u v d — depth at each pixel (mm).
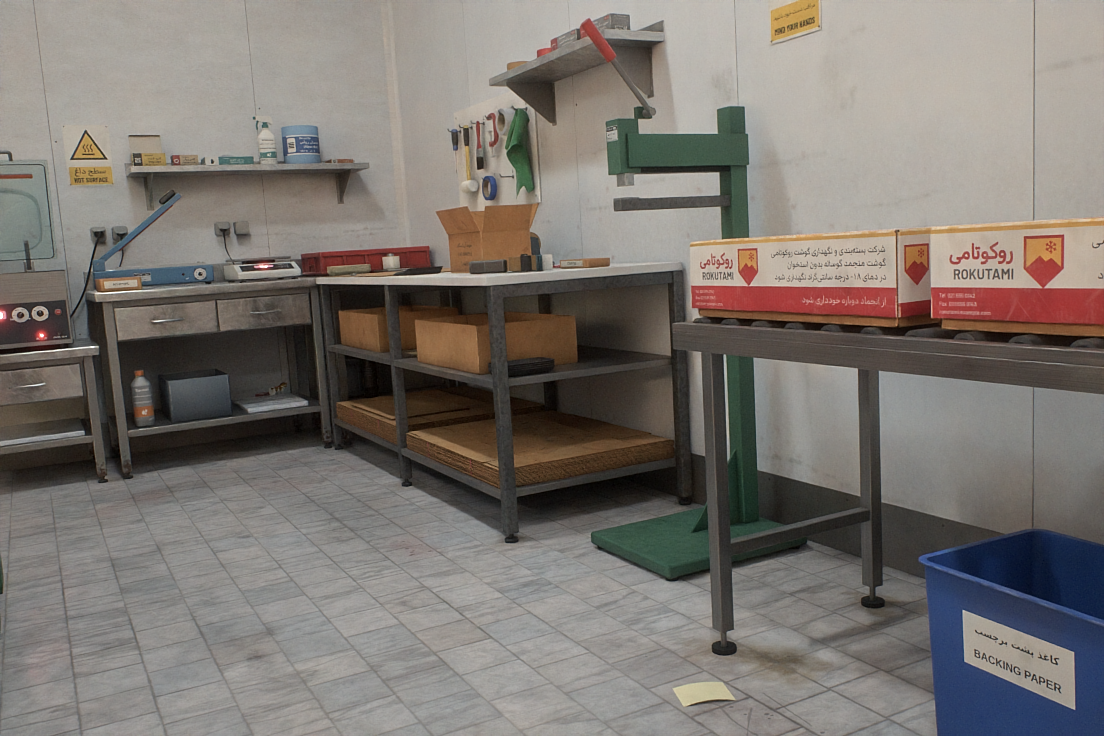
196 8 5022
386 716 1982
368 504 3701
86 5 4784
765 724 1854
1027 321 1472
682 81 3225
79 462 4898
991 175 2251
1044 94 2113
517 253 3552
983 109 2249
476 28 4545
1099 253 1364
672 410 3496
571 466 3252
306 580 2861
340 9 5371
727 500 2142
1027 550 1773
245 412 4746
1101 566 1669
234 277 4718
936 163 2380
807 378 2865
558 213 4063
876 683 1993
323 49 5345
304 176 5355
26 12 4667
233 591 2805
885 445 2630
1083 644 1397
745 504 2977
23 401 4196
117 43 4863
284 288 4701
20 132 4697
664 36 3283
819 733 1809
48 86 4736
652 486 3666
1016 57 2162
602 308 3840
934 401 2469
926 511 2532
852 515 2333
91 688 2206
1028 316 1470
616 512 3378
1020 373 1435
